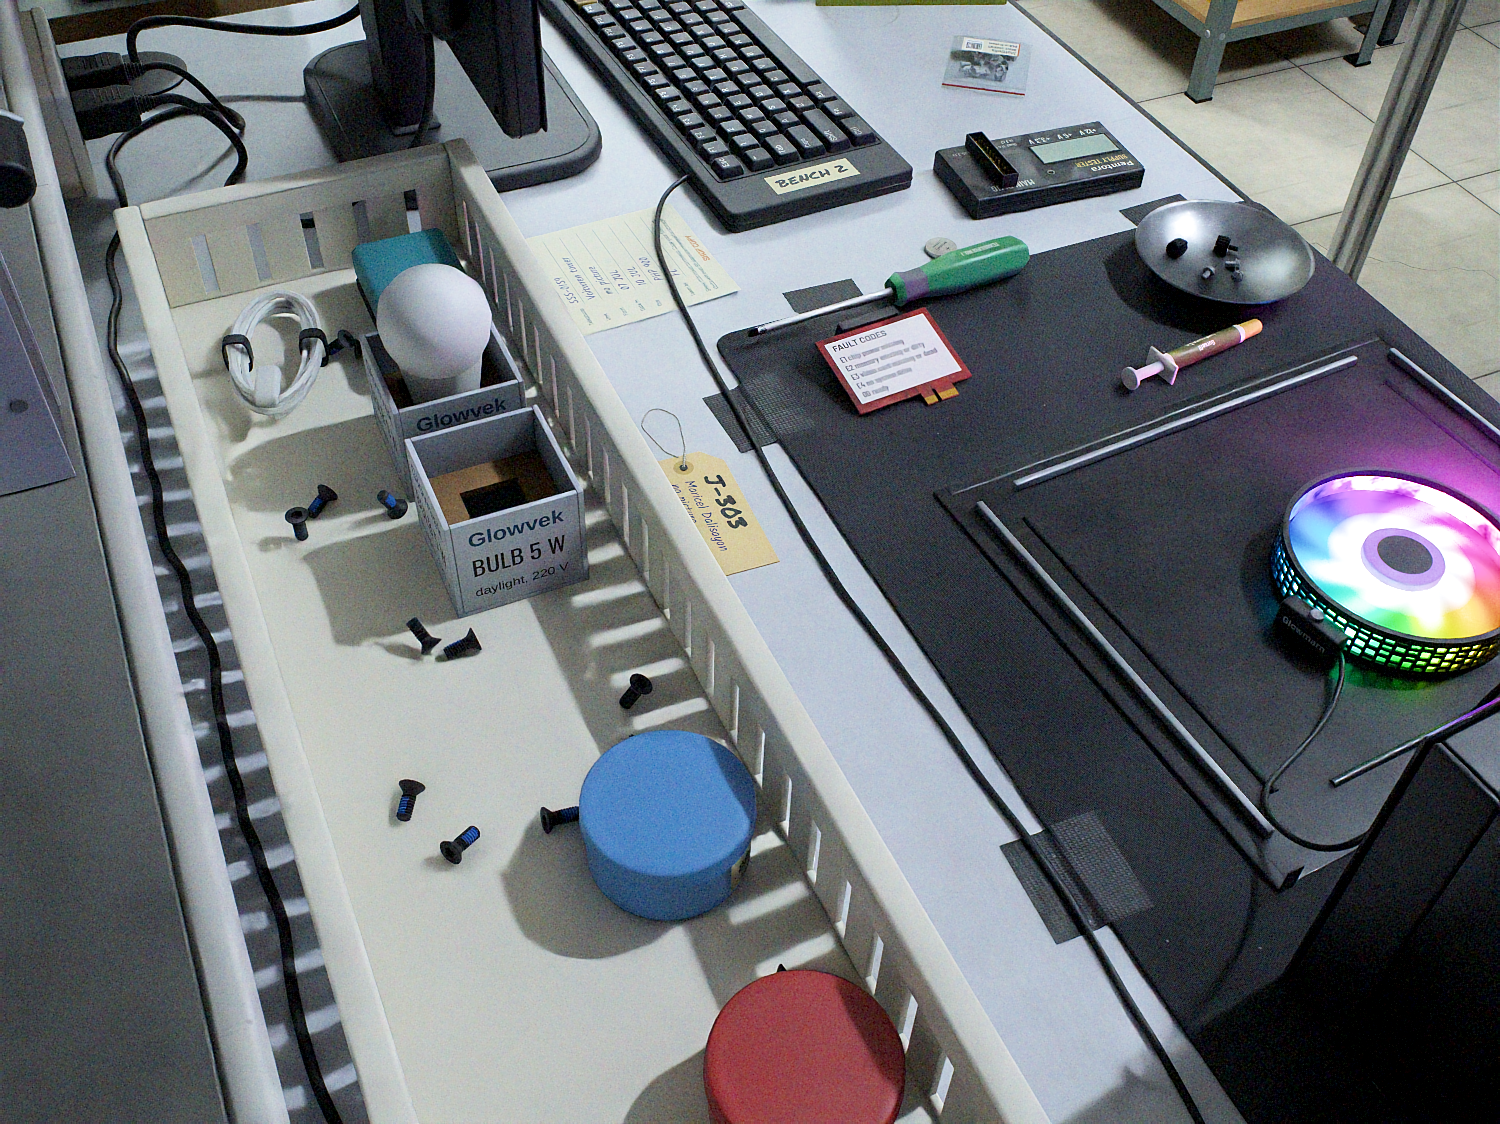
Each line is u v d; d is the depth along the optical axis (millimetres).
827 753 583
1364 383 854
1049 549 756
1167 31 2743
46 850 469
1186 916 615
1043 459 801
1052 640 716
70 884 461
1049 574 744
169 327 753
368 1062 492
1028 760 667
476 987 580
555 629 706
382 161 863
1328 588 723
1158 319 892
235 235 851
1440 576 721
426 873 614
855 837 557
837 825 561
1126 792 657
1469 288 2218
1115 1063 574
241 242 855
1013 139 1002
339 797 638
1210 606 732
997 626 722
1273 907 619
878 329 853
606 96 1058
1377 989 544
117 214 820
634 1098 551
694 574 647
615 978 584
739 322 884
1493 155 2478
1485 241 2304
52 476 578
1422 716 689
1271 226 931
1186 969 599
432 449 714
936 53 1113
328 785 642
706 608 639
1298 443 817
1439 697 697
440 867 616
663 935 597
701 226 951
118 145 991
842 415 825
